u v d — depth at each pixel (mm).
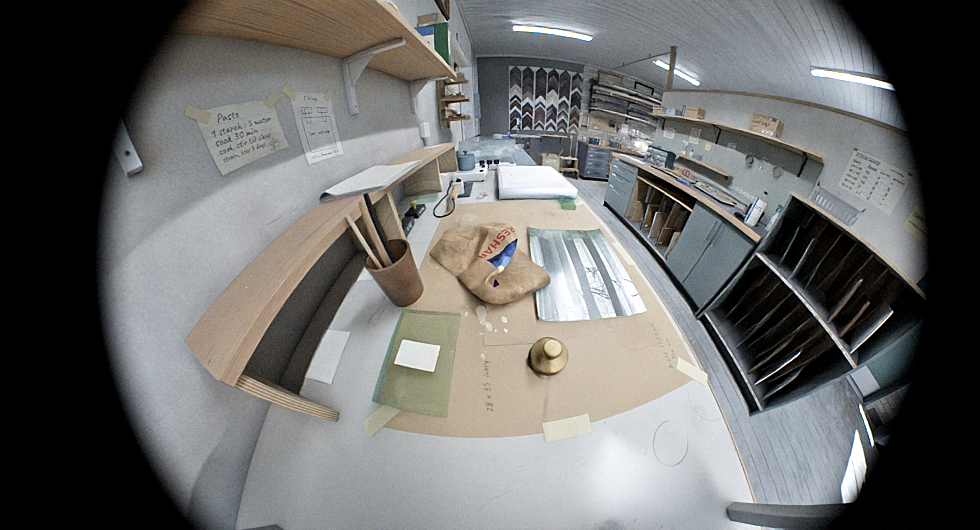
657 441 132
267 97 100
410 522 71
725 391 655
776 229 512
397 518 71
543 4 972
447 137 1354
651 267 1692
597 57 2187
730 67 813
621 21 996
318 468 82
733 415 514
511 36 1768
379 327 266
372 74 357
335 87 245
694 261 1200
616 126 3520
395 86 505
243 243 122
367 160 455
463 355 244
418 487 105
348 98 299
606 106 3227
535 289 324
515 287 312
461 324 284
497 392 206
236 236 109
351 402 165
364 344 238
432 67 484
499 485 118
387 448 133
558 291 336
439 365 230
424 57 379
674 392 176
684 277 1318
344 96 285
